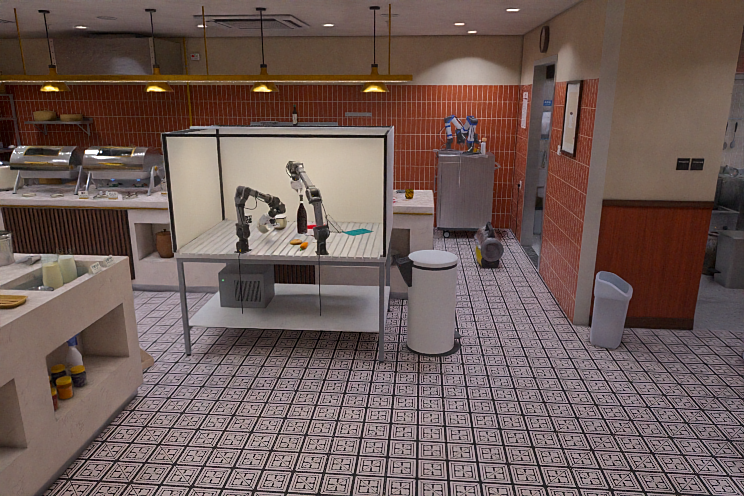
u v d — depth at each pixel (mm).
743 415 3222
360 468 2761
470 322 4525
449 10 4970
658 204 4147
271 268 4343
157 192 5425
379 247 3852
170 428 3087
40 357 2494
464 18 5496
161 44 6862
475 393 3453
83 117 7759
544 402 3355
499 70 7128
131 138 7781
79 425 2797
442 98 7280
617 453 2879
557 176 5096
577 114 4417
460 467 2769
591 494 2584
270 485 2640
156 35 7168
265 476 2702
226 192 4611
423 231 4832
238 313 4102
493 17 5420
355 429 3081
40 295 2603
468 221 7017
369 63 7240
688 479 2686
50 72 5137
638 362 3856
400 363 3836
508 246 6781
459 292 5208
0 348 2253
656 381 3601
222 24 5756
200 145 4146
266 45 7290
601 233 4256
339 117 7459
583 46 4368
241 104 7524
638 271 4311
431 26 6155
